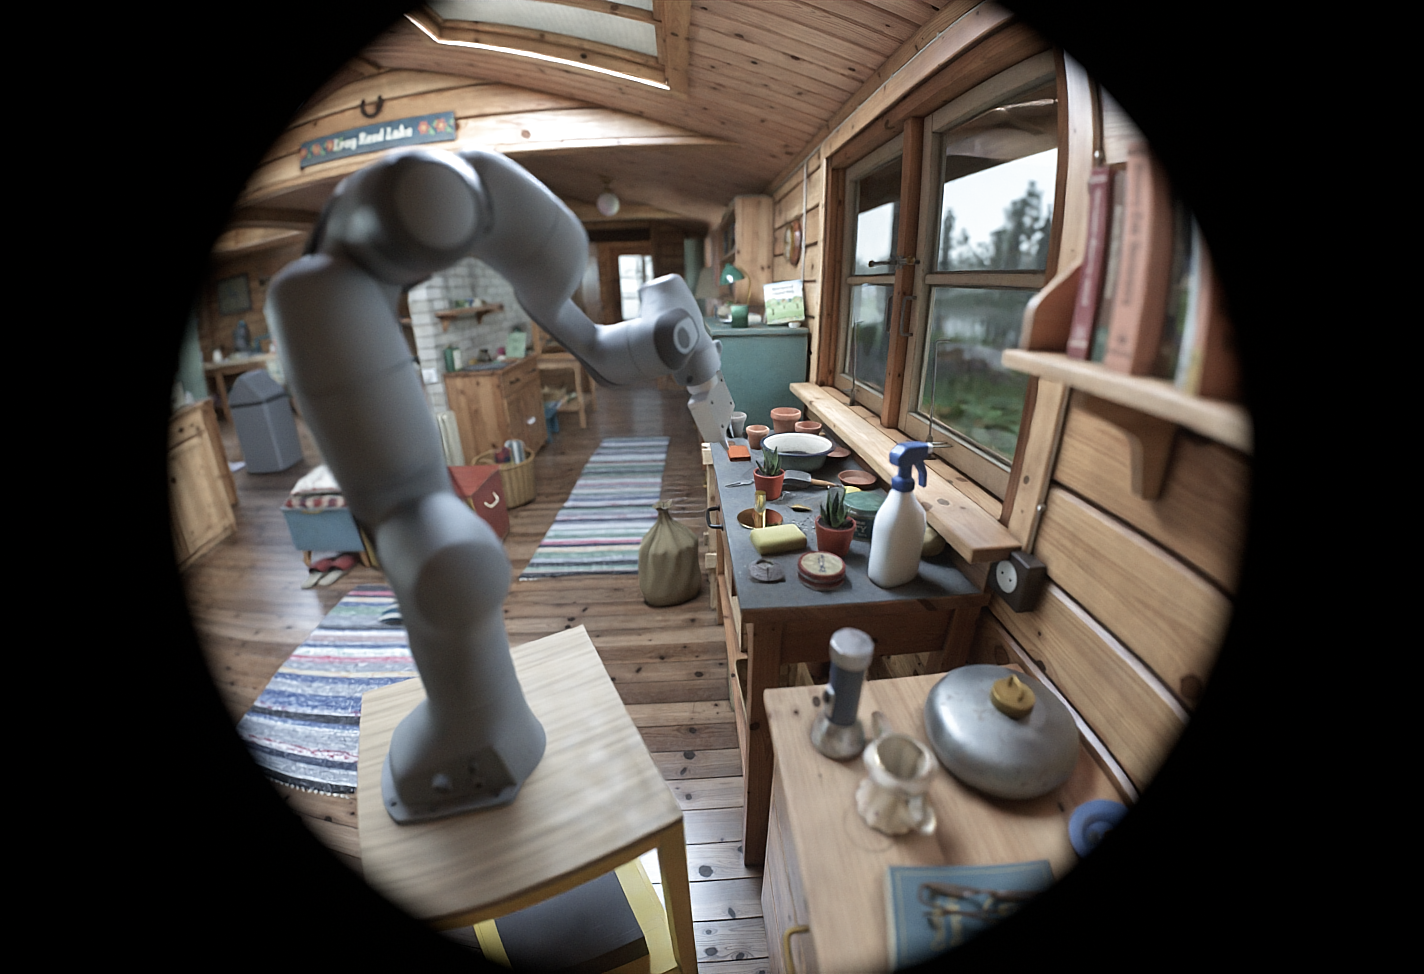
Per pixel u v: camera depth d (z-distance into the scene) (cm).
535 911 74.2
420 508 45.5
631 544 248.4
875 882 43.1
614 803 54.7
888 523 74.9
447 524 42.8
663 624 189.7
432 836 48.9
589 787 56.7
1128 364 35.5
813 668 130.6
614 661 170.7
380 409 38.5
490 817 52.1
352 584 213.1
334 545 221.4
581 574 223.4
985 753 50.4
